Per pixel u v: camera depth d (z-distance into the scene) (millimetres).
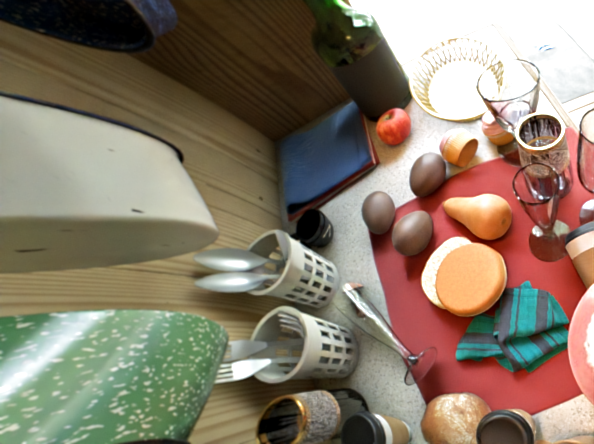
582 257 469
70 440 138
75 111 196
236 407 334
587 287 478
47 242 187
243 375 334
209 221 222
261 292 381
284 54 514
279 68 527
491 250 478
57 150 186
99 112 387
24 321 153
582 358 292
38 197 176
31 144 183
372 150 601
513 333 456
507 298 487
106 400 147
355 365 473
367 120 636
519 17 2052
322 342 394
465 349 470
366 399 457
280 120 602
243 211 470
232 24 462
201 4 441
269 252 433
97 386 148
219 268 369
